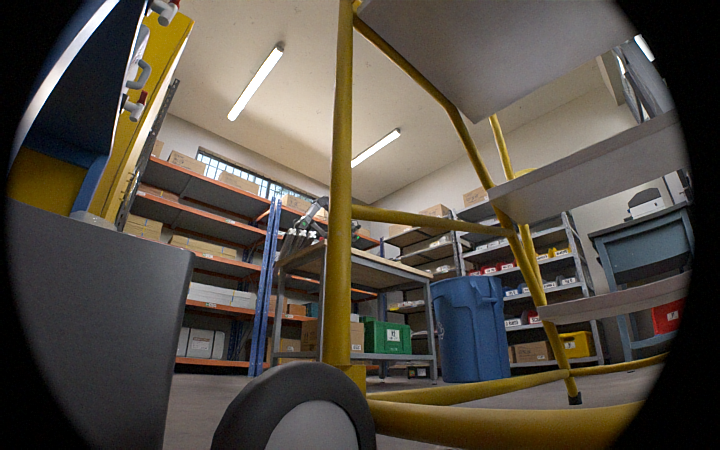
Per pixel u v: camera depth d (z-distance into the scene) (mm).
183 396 968
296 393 175
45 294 218
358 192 5423
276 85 3353
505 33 558
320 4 2535
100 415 216
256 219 4000
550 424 135
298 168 4787
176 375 2106
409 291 4464
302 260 1956
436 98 722
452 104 740
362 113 3733
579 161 539
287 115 3771
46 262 226
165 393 259
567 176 574
